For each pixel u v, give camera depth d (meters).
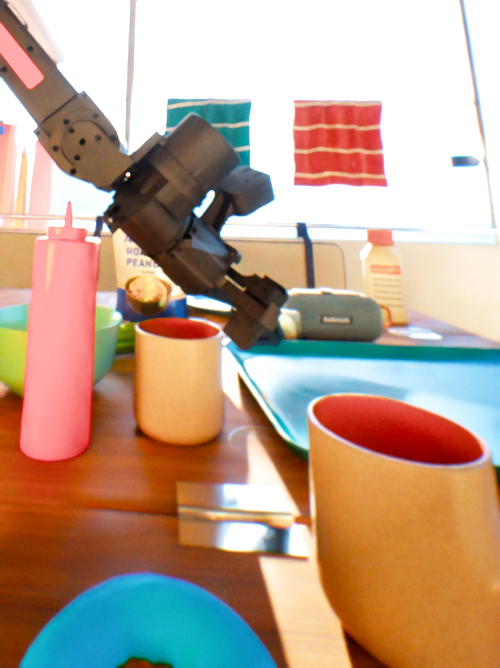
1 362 0.415
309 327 0.657
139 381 0.371
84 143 0.370
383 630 0.178
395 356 0.571
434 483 0.181
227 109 1.651
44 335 0.342
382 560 0.182
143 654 0.157
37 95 0.382
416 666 0.170
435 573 0.174
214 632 0.155
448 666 0.167
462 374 0.522
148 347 0.368
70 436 0.328
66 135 0.359
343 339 0.664
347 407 0.255
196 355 0.357
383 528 0.184
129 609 0.165
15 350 0.406
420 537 0.178
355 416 0.255
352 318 0.659
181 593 0.170
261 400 0.391
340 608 0.192
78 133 0.358
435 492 0.180
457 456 0.224
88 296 0.357
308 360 0.556
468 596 0.172
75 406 0.334
